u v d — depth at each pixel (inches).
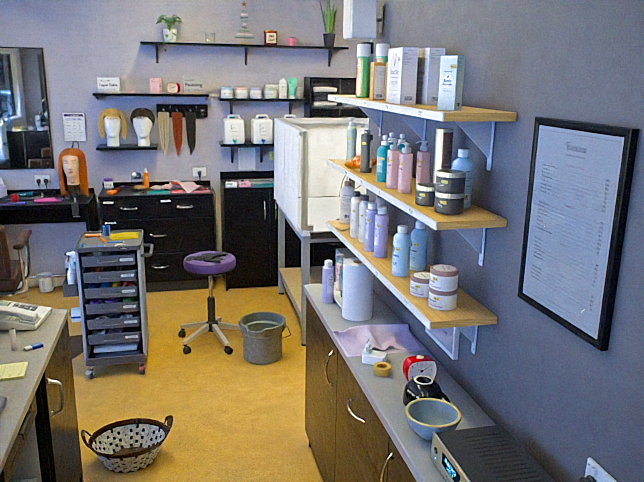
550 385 59.09
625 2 47.15
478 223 64.89
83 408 135.50
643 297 46.64
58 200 192.68
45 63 194.37
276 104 214.13
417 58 74.40
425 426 64.27
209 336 173.62
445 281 68.91
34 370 80.17
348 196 108.19
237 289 211.59
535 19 58.94
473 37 71.23
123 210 196.31
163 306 195.09
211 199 201.88
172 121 204.12
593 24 50.85
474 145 72.13
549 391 59.29
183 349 162.06
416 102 78.45
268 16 206.24
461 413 71.84
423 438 66.50
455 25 75.61
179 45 200.64
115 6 194.89
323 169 202.92
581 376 54.38
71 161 185.79
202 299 201.70
